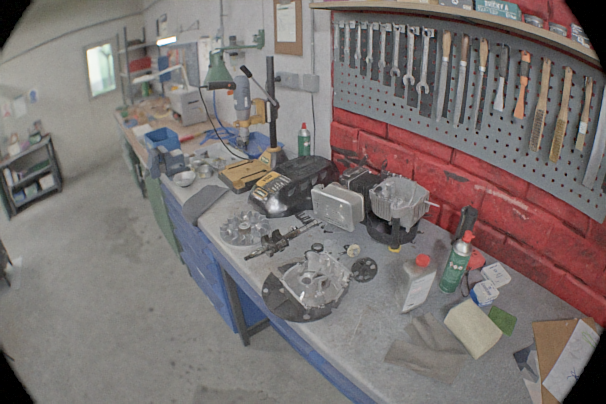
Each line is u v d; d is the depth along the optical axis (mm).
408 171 1155
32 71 2529
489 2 527
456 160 962
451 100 894
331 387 1390
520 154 730
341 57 1164
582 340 506
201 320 1776
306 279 851
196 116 2164
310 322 762
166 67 2900
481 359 595
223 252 1040
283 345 1638
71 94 3157
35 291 1758
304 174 1216
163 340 1613
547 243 738
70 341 1452
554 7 437
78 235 2467
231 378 1434
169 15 2555
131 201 3000
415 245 1007
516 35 601
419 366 602
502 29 630
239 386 1393
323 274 891
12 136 2566
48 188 3063
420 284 710
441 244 1002
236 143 1802
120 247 2349
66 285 1891
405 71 964
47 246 2282
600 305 542
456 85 831
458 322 660
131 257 2249
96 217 2739
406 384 580
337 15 1081
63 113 3180
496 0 508
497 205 876
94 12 2810
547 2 453
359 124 1267
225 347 1613
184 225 1369
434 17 798
